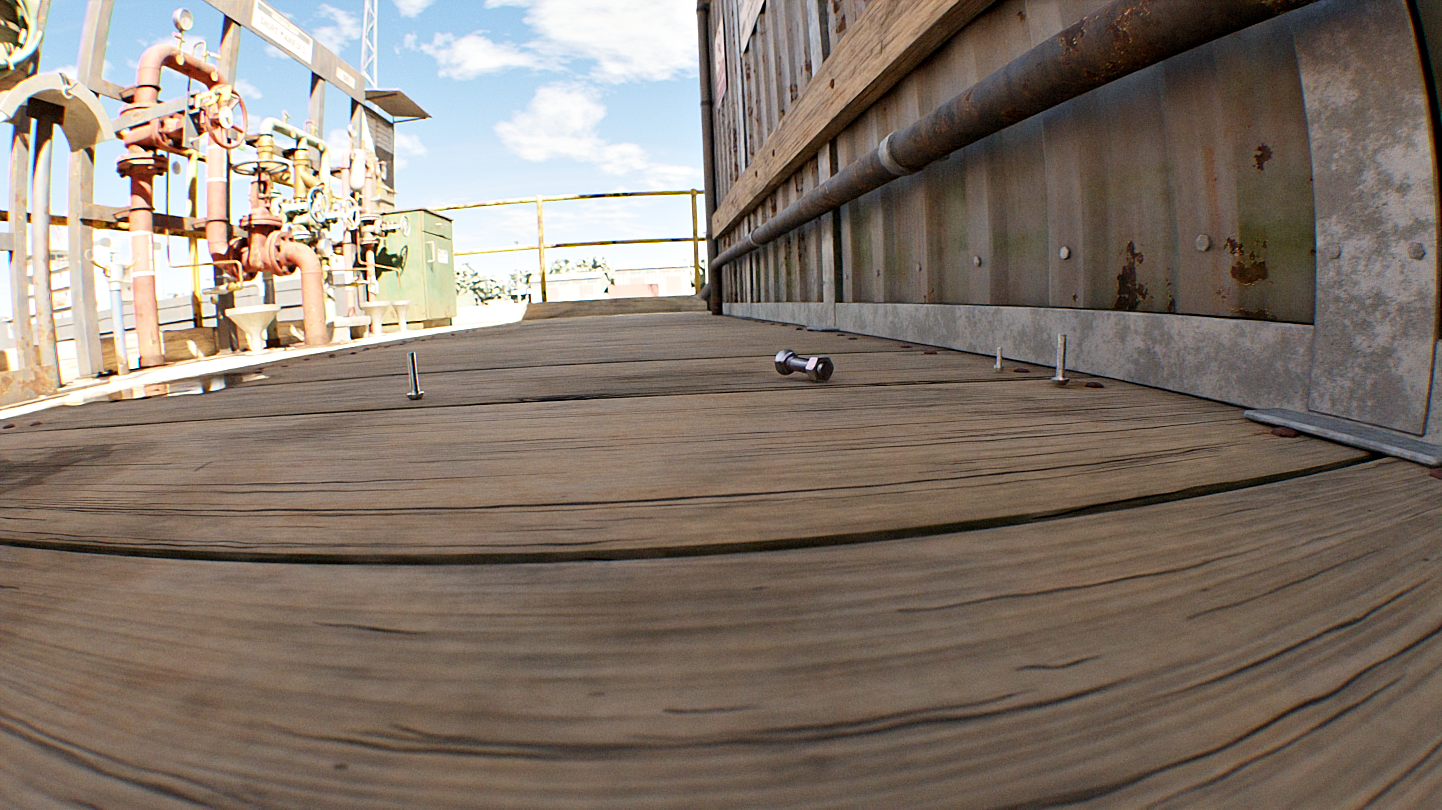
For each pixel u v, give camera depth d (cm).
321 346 202.9
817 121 119.5
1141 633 11.0
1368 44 18.0
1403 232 19.6
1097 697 9.2
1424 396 19.5
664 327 189.1
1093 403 38.7
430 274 386.3
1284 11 20.3
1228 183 32.9
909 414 37.3
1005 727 8.9
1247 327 33.1
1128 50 31.8
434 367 84.2
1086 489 21.0
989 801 7.3
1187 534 15.5
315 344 209.4
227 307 223.6
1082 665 10.3
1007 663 10.8
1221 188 33.7
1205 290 37.1
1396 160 18.9
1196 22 25.3
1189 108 34.7
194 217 214.2
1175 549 14.7
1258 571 12.5
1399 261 20.2
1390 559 11.2
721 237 331.6
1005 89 46.7
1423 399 19.6
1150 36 29.2
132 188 147.4
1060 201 54.1
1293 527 14.7
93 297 143.4
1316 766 5.8
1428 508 13.6
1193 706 8.3
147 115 129.1
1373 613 9.1
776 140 159.7
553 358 88.8
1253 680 8.4
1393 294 21.0
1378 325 22.3
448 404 48.1
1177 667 9.5
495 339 163.4
